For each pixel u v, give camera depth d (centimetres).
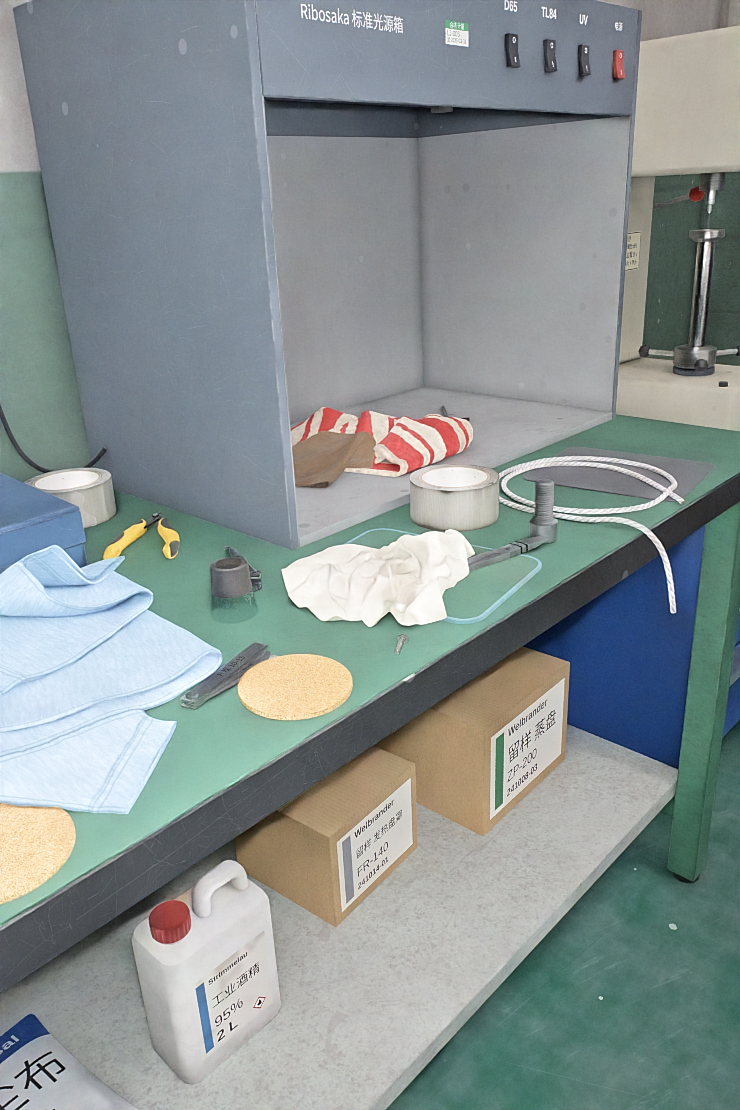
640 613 168.0
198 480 102.1
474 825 138.4
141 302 98.9
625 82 119.7
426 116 146.2
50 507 84.7
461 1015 109.1
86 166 98.1
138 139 90.1
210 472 99.9
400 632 75.2
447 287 153.8
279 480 91.5
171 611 81.3
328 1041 105.7
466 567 82.5
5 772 56.9
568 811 142.5
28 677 66.8
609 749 157.6
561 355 142.3
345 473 115.2
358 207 142.2
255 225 81.9
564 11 106.3
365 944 119.1
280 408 87.9
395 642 73.6
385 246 148.8
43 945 48.5
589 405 141.6
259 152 78.9
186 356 96.1
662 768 151.7
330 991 112.3
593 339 137.4
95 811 54.2
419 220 153.5
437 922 122.1
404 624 75.7
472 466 103.0
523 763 142.8
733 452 119.8
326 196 136.8
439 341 158.8
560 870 130.3
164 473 106.9
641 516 98.6
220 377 93.0
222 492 99.5
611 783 148.6
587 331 137.7
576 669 183.1
